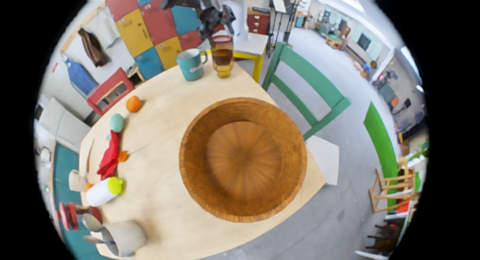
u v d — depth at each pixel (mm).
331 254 482
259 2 915
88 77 538
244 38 530
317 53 2005
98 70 641
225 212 155
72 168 398
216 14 187
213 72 369
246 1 877
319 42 2630
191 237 183
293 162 202
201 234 187
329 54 2172
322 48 2317
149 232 176
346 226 609
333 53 2330
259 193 210
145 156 254
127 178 228
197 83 348
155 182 230
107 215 167
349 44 2475
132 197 209
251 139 256
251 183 220
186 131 198
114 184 185
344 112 1219
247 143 254
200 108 306
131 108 282
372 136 1049
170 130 282
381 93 1903
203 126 230
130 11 284
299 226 730
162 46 890
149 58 919
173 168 245
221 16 197
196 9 177
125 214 185
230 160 240
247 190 214
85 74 459
